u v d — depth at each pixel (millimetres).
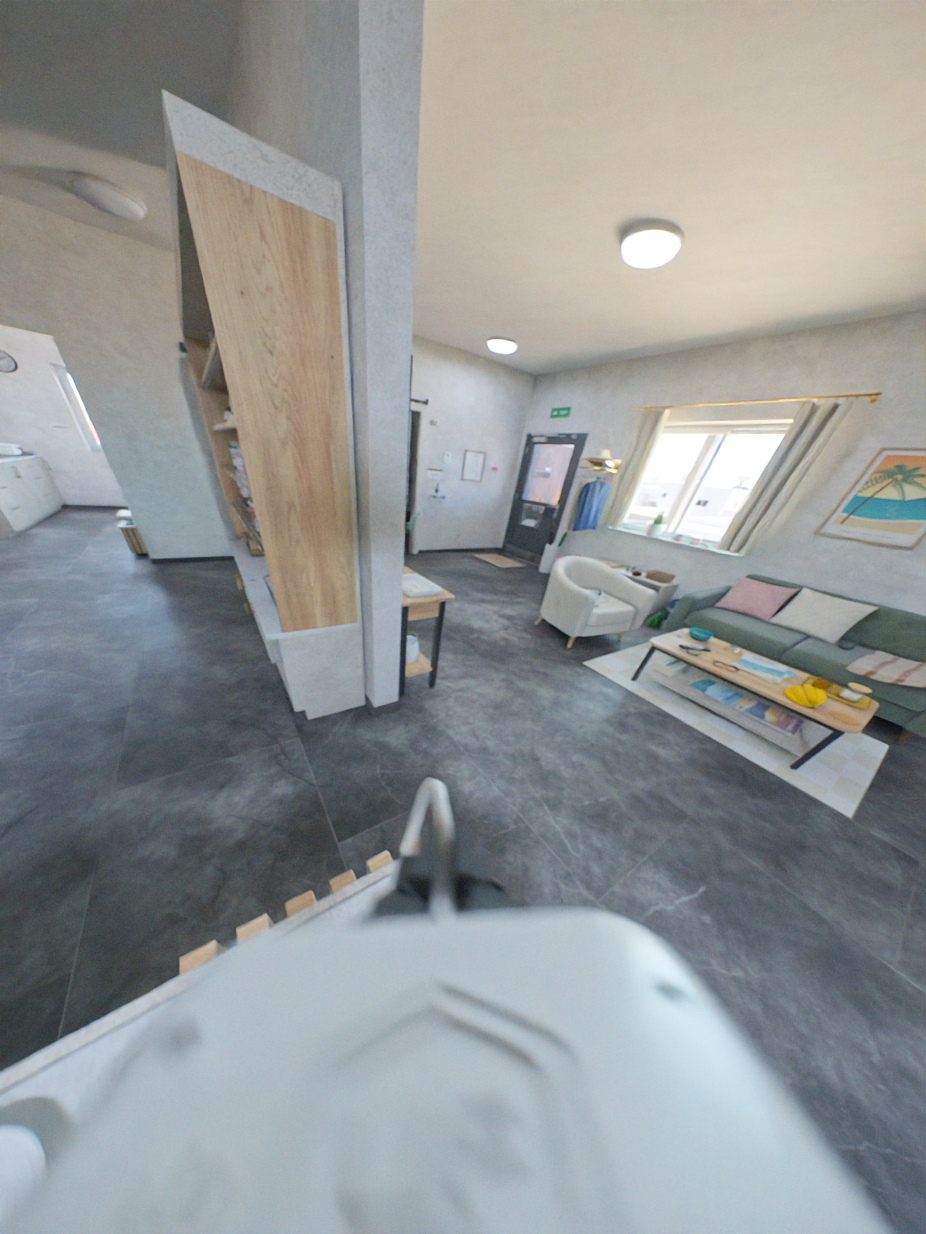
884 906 1166
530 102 1167
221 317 790
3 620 2182
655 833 1321
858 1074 810
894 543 2344
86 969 829
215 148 663
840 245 1632
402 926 78
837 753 1869
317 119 806
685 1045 54
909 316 2087
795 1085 784
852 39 918
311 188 750
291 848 1129
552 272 2119
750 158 1269
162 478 3076
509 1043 54
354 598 1408
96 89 1302
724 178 1360
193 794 1262
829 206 1430
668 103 1121
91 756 1360
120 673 1836
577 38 984
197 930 917
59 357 4361
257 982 65
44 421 4590
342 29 655
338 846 1152
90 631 2175
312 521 1150
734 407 2849
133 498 3054
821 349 2397
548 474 4550
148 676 1839
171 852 1080
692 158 1295
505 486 5053
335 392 980
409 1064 52
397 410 1005
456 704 1906
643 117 1172
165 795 1247
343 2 634
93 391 2595
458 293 2512
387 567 1295
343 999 61
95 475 5118
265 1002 61
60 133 1522
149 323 2547
